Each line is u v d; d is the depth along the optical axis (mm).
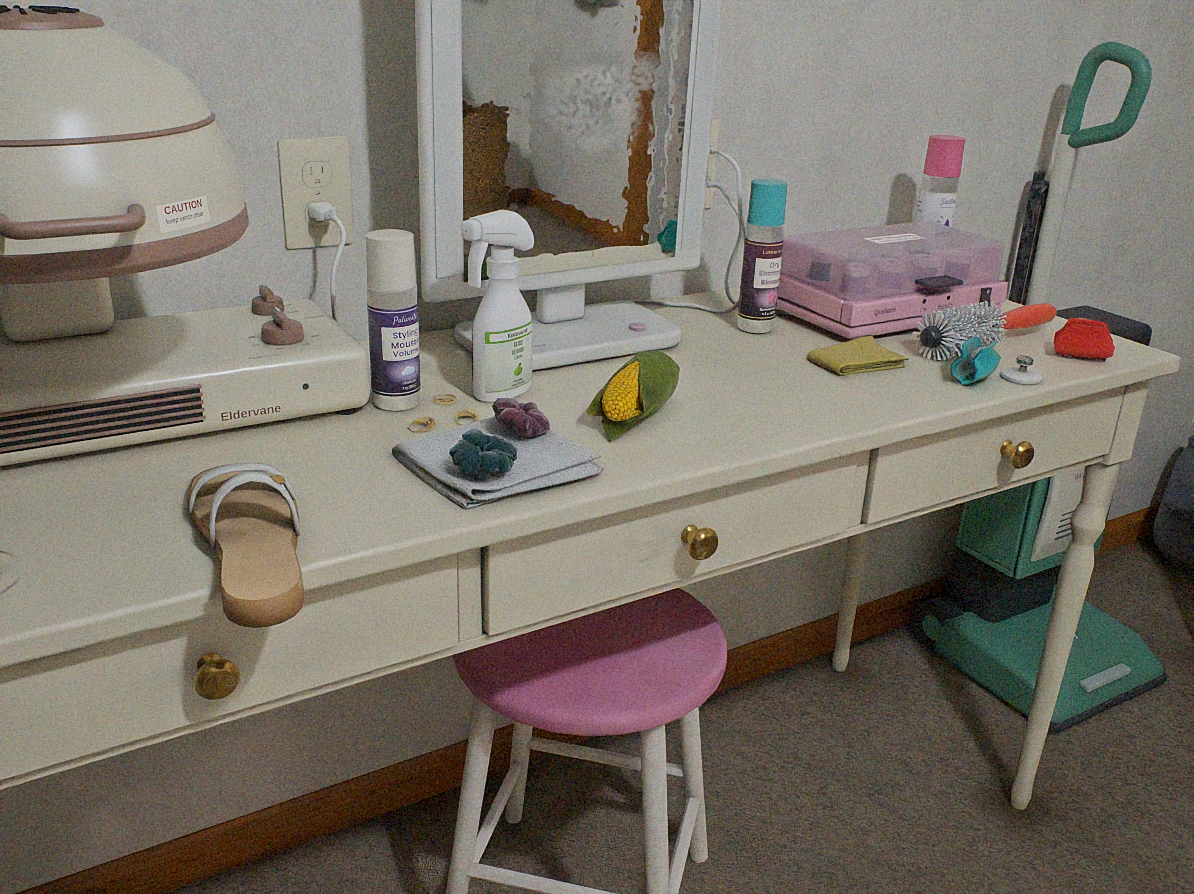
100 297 1092
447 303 1411
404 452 1025
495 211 1123
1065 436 1372
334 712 1557
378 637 944
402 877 1546
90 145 784
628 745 1820
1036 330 1483
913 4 1626
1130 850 1641
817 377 1286
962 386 1275
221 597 828
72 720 826
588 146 1260
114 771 1412
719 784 1742
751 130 1558
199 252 857
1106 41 1874
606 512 996
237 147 1208
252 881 1530
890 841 1641
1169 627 2206
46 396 975
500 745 1732
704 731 1860
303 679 920
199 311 1191
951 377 1301
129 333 1117
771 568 1929
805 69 1568
